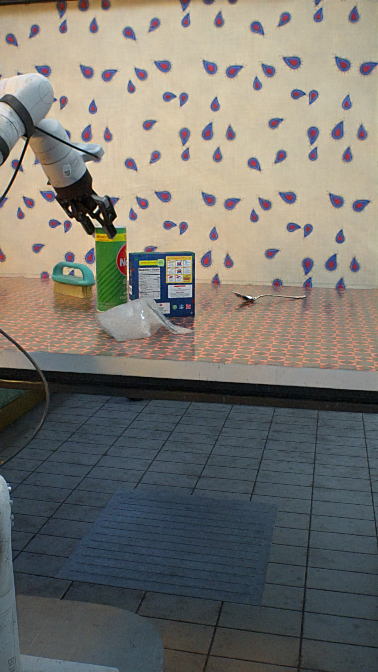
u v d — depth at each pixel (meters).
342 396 0.970
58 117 1.760
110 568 1.753
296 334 1.171
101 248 1.335
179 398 1.022
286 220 1.702
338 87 1.603
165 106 1.697
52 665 0.965
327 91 1.610
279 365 0.967
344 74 1.593
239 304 1.466
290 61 1.611
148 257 1.278
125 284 1.368
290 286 1.734
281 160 1.670
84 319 1.294
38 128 1.116
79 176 1.206
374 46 1.565
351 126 1.618
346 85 1.598
